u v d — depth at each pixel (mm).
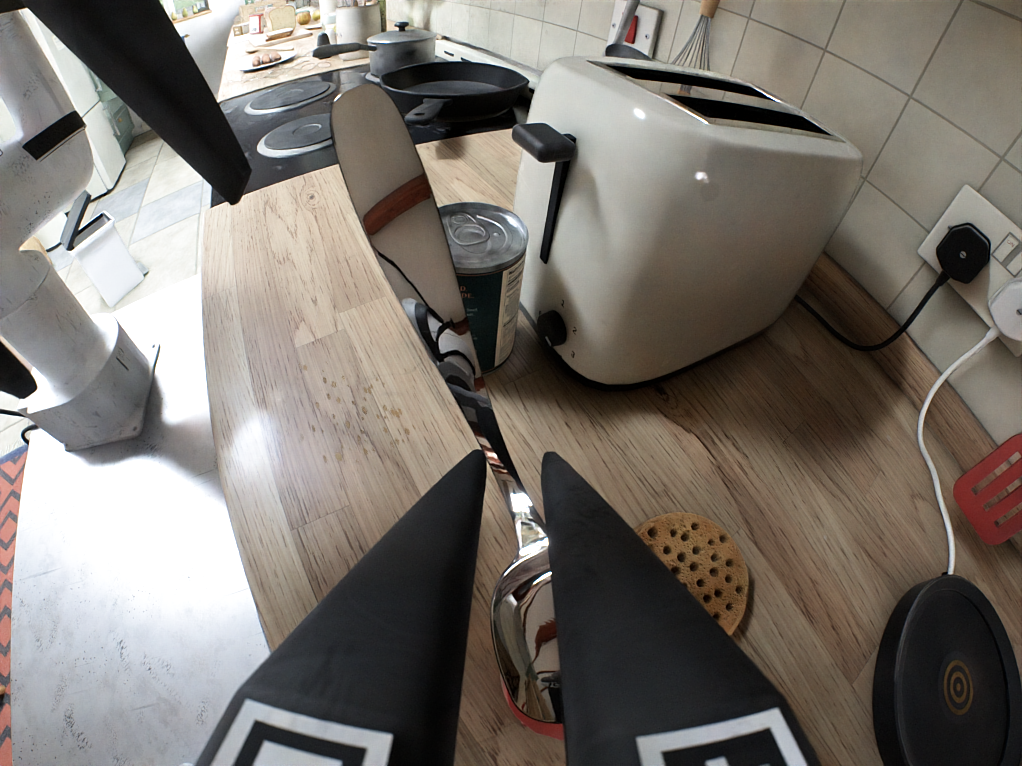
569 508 85
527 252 287
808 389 322
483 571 221
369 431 266
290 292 334
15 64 130
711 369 323
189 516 287
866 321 354
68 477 276
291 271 349
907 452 289
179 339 396
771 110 222
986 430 251
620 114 171
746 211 183
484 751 160
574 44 553
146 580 245
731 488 262
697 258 200
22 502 246
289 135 533
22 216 172
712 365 326
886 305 330
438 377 296
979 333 240
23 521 236
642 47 444
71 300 248
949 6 150
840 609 208
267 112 621
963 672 153
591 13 489
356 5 798
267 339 302
